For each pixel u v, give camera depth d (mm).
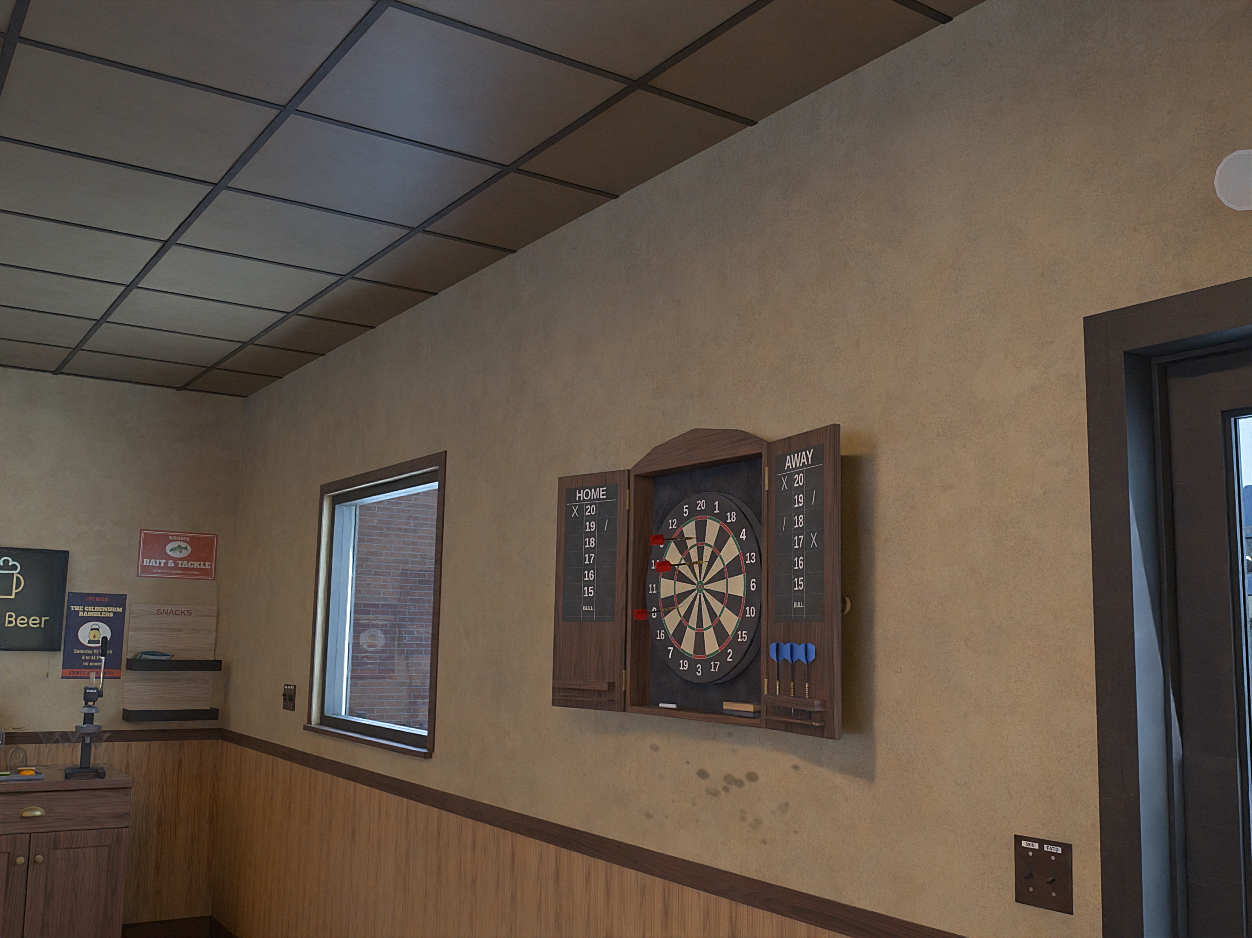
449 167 3166
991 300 2200
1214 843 1849
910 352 2359
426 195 3373
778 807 2551
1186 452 1955
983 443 2184
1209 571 1902
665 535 2912
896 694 2302
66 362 5591
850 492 2462
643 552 3000
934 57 2379
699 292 2979
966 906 2111
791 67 2570
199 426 6257
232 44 2512
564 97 2738
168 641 6038
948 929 2139
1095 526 1963
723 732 2731
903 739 2275
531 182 3261
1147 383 1981
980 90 2270
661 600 2899
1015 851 2031
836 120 2610
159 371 5773
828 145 2624
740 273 2846
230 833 5867
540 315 3670
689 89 2685
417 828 4055
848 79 2589
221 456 6307
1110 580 1929
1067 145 2089
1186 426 1960
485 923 3589
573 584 3120
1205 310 1835
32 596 5687
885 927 2256
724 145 2951
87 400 5952
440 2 2331
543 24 2409
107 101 2795
